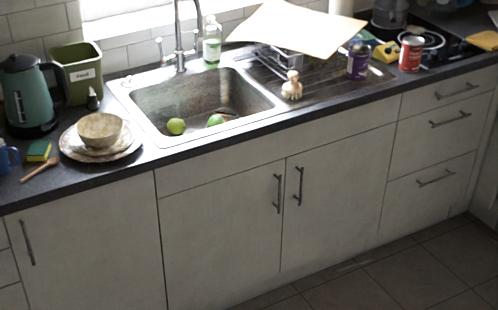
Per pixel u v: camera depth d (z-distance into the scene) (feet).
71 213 6.533
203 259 7.840
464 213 10.390
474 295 9.008
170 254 7.527
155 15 8.115
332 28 7.937
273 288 9.178
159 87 7.745
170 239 7.390
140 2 8.207
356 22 7.957
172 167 6.808
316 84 7.612
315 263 9.322
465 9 9.186
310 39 7.663
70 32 7.425
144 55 8.033
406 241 9.907
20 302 6.877
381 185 8.661
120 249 7.118
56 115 7.063
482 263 9.495
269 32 7.839
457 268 9.428
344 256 9.562
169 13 8.154
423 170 8.912
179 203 7.142
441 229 10.103
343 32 7.810
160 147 6.610
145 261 7.401
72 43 7.378
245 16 8.398
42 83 6.667
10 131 6.828
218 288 8.282
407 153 8.534
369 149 8.129
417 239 9.936
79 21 7.401
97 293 7.332
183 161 6.832
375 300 8.981
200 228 7.516
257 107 7.693
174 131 7.750
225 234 7.772
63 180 6.225
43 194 6.093
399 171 8.672
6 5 6.927
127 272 7.366
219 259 7.976
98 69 7.163
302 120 7.122
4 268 6.529
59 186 6.152
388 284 9.213
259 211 7.824
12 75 6.455
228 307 8.941
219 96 8.206
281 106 7.195
